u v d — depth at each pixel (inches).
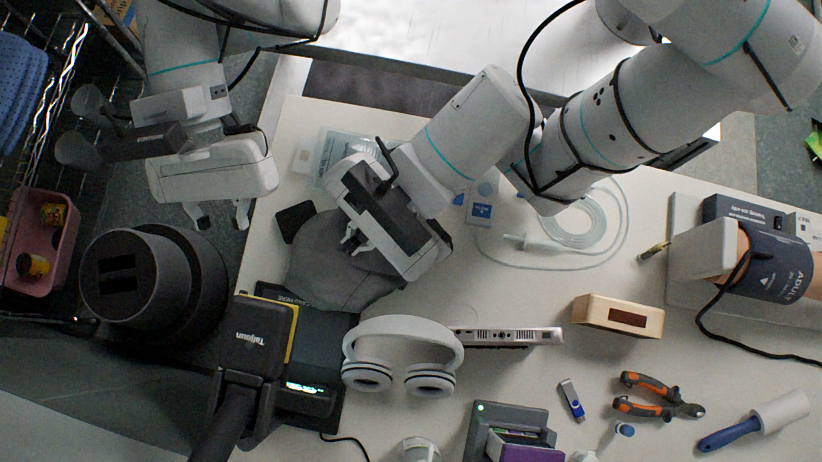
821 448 29.15
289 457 29.27
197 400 45.44
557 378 30.37
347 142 32.00
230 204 69.11
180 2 21.45
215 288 62.46
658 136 17.56
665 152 19.05
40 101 65.60
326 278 29.98
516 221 32.32
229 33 24.32
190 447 30.61
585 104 20.62
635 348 30.74
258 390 19.21
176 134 20.54
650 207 32.62
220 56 23.60
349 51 33.42
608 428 29.72
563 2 34.50
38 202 62.24
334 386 29.74
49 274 60.44
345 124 33.50
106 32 54.13
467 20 33.99
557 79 33.18
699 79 15.45
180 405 41.55
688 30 13.38
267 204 32.38
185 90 21.76
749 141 72.22
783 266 25.57
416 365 28.21
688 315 31.17
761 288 26.21
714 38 13.09
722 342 30.79
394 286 30.61
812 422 29.55
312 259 30.13
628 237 32.19
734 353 30.63
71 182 69.59
